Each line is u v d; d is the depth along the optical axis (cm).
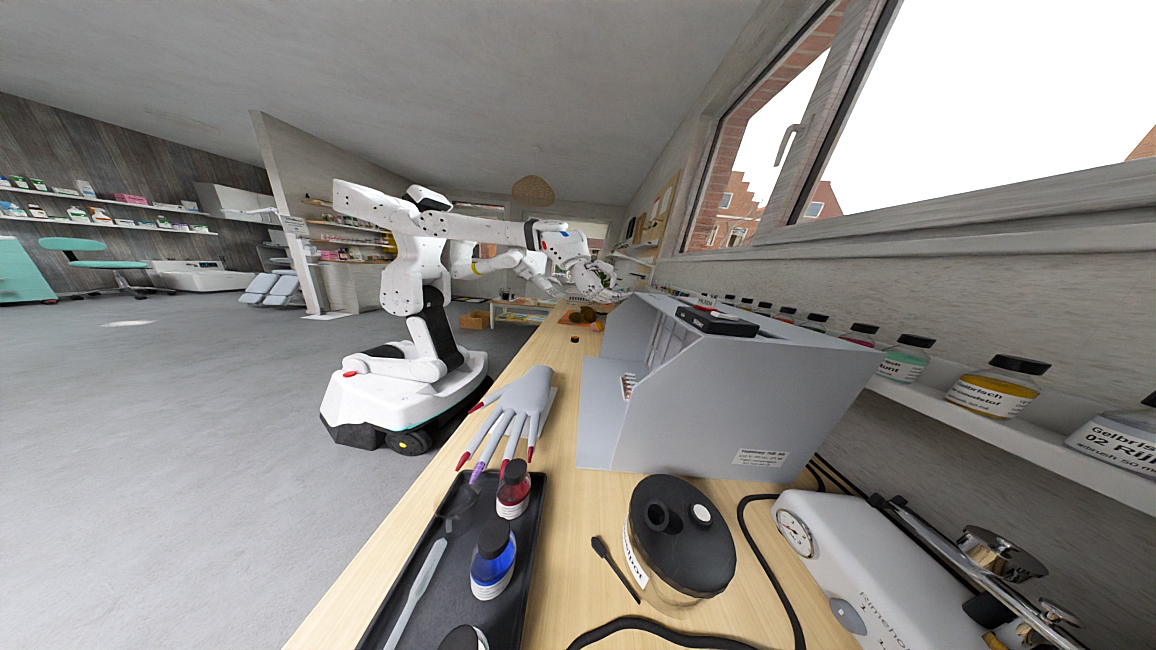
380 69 127.4
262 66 133.8
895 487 29.5
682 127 144.5
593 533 23.6
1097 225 23.0
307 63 128.2
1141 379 17.7
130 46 128.2
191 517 64.4
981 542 14.9
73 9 108.4
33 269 195.1
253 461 81.8
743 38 87.2
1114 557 17.7
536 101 141.2
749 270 62.9
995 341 24.2
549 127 167.6
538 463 31.1
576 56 107.7
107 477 72.4
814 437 28.0
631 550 20.2
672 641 17.0
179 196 281.2
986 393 21.0
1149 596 16.5
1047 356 21.4
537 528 22.5
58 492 67.3
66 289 228.4
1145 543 16.8
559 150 201.1
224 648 44.8
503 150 211.4
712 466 30.0
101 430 88.1
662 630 17.4
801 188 59.1
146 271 267.3
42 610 47.1
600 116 149.6
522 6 88.5
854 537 20.7
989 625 15.6
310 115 182.8
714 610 19.0
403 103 155.9
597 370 58.6
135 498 67.6
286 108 176.0
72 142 220.5
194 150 286.2
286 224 203.5
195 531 61.6
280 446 88.6
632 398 26.1
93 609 47.8
